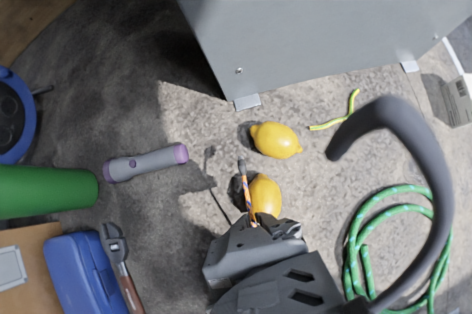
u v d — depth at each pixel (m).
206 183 0.286
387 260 0.235
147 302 0.283
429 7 0.119
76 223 0.319
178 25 0.323
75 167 0.330
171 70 0.313
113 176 0.270
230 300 0.077
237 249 0.102
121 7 0.358
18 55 0.447
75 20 0.391
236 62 0.193
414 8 0.124
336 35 0.172
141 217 0.297
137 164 0.269
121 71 0.332
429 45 0.197
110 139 0.320
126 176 0.276
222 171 0.284
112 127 0.322
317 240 0.256
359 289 0.225
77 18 0.390
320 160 0.266
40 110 0.373
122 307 0.272
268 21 0.141
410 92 0.251
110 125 0.323
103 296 0.240
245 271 0.100
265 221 0.159
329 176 0.262
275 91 0.284
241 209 0.276
